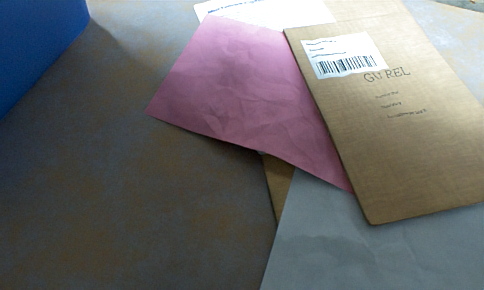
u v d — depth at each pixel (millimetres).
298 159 271
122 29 369
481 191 255
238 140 283
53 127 302
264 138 282
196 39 356
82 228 253
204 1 392
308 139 281
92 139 294
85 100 317
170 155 285
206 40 354
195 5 387
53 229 253
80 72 336
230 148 287
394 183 259
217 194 265
